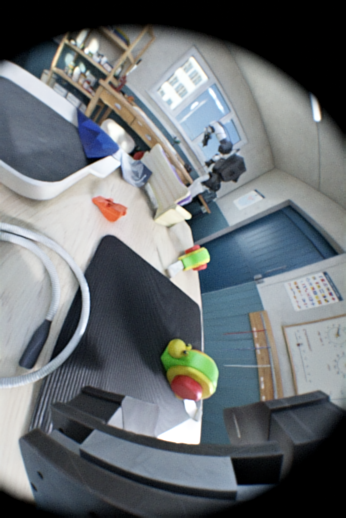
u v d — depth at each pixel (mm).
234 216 1950
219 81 859
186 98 1197
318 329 622
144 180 284
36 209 108
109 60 825
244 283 1511
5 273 78
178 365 140
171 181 238
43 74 811
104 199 172
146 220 260
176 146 1843
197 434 161
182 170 1601
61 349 89
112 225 181
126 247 183
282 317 918
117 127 1445
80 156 170
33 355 69
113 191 212
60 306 102
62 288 108
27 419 54
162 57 751
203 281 2053
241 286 1402
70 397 78
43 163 118
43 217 112
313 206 938
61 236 121
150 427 67
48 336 82
